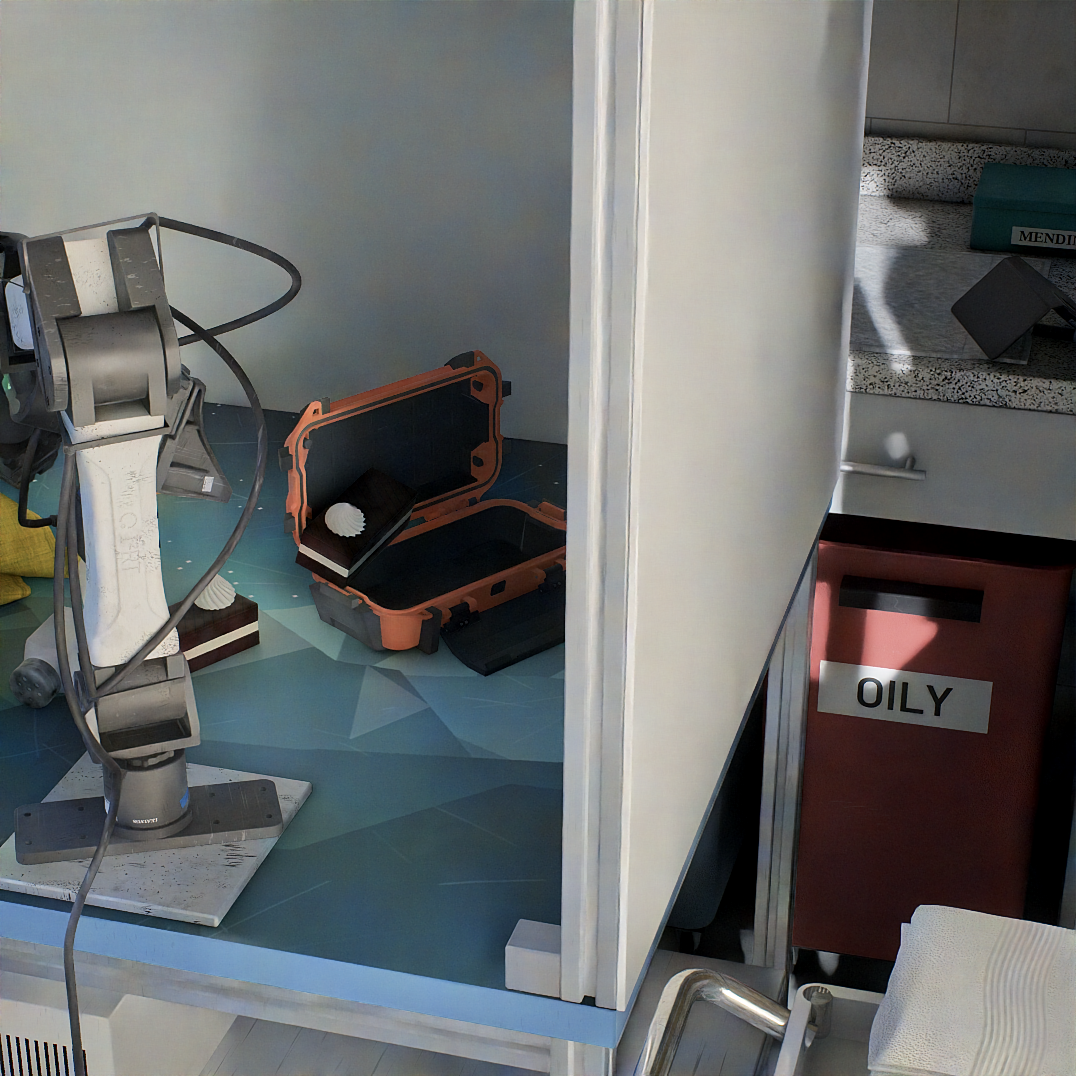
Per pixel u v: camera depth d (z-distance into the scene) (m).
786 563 2.071
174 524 2.266
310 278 2.454
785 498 2.013
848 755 2.741
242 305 2.490
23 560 2.134
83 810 1.755
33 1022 2.202
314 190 2.409
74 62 2.424
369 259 2.425
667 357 1.430
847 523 3.147
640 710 1.488
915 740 2.708
